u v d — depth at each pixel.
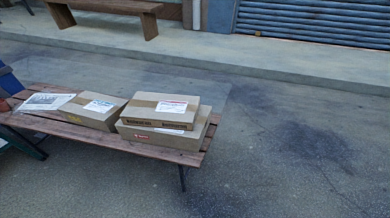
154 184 1.091
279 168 1.193
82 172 1.135
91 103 0.827
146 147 0.772
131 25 2.738
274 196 1.059
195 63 2.056
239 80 1.952
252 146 1.317
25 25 2.616
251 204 1.023
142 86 1.821
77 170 1.144
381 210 1.018
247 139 1.363
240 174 1.154
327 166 1.214
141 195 1.042
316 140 1.374
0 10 3.107
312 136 1.402
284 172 1.173
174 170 1.162
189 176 1.135
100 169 1.153
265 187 1.097
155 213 0.975
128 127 0.706
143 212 0.977
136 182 1.097
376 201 1.054
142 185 1.085
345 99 1.757
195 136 0.679
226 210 0.996
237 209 1.001
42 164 1.167
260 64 1.953
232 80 1.948
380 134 1.437
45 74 1.932
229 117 1.531
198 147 0.723
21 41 2.503
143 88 1.797
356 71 1.899
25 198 1.013
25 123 0.853
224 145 1.317
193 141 0.691
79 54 2.289
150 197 1.035
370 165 1.228
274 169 1.187
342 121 1.533
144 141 0.771
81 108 0.802
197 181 1.113
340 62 2.038
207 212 0.986
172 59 2.094
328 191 1.089
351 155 1.283
